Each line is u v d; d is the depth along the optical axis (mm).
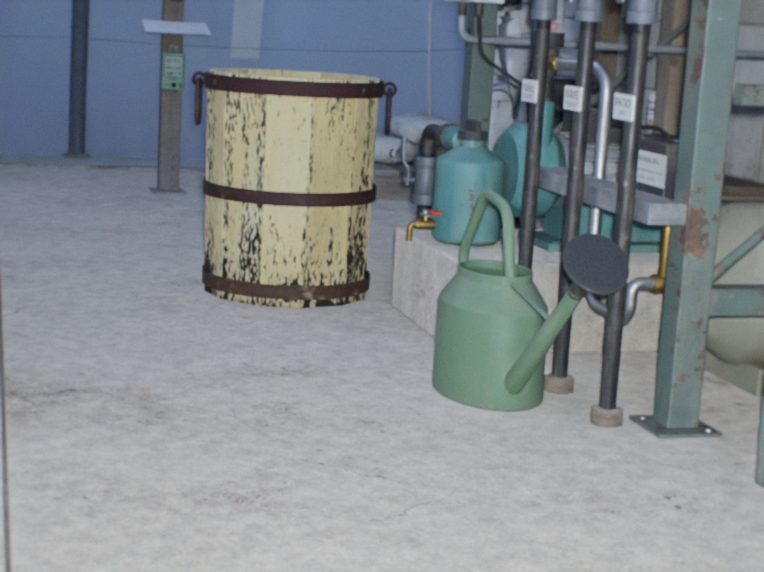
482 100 2838
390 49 5229
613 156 2568
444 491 1697
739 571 1495
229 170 2695
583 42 2091
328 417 1982
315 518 1581
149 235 3471
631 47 1928
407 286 2669
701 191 1939
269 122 2638
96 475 1683
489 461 1824
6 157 4887
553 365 2190
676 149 2169
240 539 1505
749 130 3631
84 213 3772
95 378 2119
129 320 2522
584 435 1965
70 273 2927
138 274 2958
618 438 1960
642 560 1511
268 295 2698
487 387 2056
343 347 2408
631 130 1941
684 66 3181
